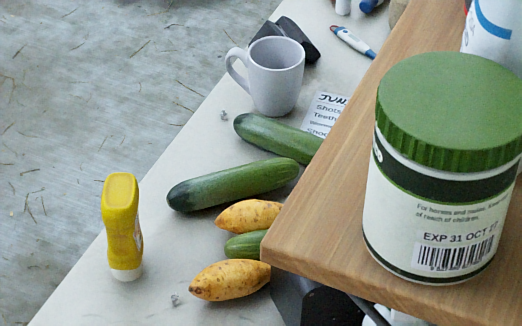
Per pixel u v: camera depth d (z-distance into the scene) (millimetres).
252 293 1270
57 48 3109
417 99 551
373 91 737
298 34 1585
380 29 1691
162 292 1269
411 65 574
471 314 588
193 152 1460
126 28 3192
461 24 800
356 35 1677
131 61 3068
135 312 1245
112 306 1251
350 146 692
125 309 1248
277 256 626
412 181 549
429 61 577
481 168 534
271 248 625
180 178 1420
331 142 695
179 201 1342
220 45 3136
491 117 542
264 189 1375
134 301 1257
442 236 569
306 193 658
